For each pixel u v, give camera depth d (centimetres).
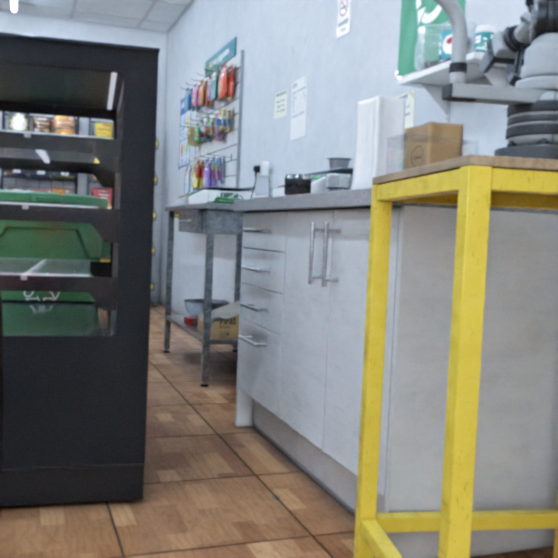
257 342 251.0
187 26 611.2
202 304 404.5
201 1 565.1
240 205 260.0
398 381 160.0
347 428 181.8
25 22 647.7
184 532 176.3
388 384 162.4
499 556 170.3
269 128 403.6
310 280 196.3
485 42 199.7
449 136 175.3
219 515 187.7
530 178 106.2
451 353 108.5
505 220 166.6
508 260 167.6
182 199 391.9
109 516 184.1
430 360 162.3
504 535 172.2
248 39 445.1
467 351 106.1
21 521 178.7
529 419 172.5
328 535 178.1
